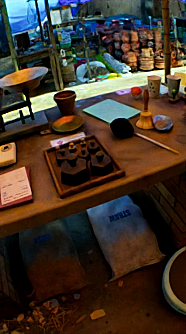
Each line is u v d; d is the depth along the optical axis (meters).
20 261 1.412
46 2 2.771
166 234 1.341
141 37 4.051
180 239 1.178
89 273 1.307
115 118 0.977
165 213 1.285
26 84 0.814
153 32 4.252
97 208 1.452
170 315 1.015
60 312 1.117
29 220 0.640
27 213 0.636
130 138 0.863
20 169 0.775
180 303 0.898
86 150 0.823
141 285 1.197
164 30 1.103
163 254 1.286
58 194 0.682
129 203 1.428
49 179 0.739
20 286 1.201
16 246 1.511
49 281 1.152
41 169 0.785
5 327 1.033
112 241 1.242
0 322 1.061
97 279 1.269
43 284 1.150
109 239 1.258
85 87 3.738
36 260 1.161
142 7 6.353
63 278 1.177
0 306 0.988
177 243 1.223
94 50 4.476
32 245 1.256
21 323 1.062
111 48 4.607
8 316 1.093
